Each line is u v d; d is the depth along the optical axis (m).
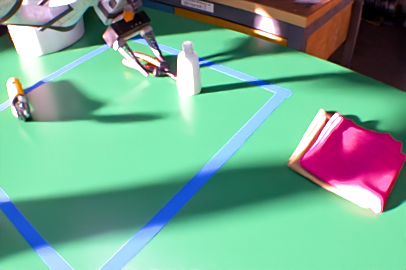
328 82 0.839
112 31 0.810
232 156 0.652
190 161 0.645
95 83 0.863
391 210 0.535
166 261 0.490
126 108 0.776
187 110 0.763
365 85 0.830
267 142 0.678
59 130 0.725
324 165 0.592
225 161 0.642
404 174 0.595
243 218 0.545
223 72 0.881
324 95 0.796
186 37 1.045
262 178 0.608
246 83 0.839
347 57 1.774
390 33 2.975
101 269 0.479
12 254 0.490
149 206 0.569
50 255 0.494
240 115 0.745
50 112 0.777
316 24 1.076
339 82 0.840
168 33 1.073
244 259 0.489
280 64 0.908
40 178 0.619
